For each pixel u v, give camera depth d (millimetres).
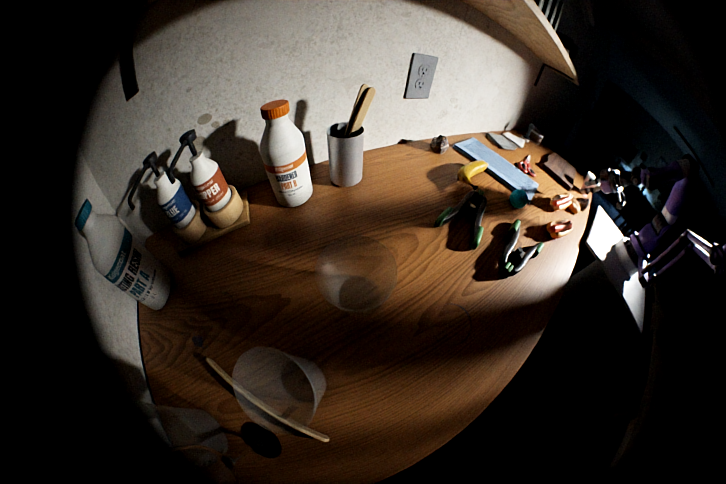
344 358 191
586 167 1370
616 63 1355
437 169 491
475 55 435
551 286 313
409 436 129
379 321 235
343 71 304
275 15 148
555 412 573
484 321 255
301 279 248
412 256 313
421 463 414
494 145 696
